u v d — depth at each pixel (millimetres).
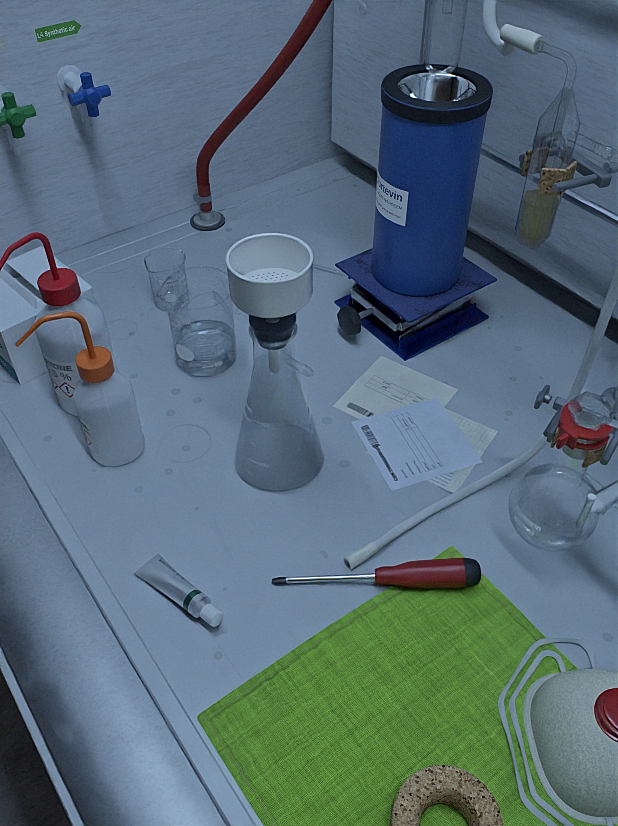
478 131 805
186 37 1042
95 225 1132
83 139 1041
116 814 561
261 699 646
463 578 702
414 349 963
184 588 700
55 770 607
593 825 576
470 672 664
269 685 655
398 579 709
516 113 923
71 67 969
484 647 680
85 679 635
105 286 1065
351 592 721
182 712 633
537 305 1033
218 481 817
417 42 1008
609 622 699
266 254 692
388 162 839
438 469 827
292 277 628
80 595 697
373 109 1142
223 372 939
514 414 887
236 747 618
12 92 949
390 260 917
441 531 771
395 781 600
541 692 628
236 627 696
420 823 578
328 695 650
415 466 830
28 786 1465
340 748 618
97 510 790
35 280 931
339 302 1032
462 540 763
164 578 717
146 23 997
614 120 818
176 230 1166
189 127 1128
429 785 571
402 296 940
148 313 1022
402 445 851
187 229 1168
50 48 945
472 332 993
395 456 840
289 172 1293
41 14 915
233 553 752
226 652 679
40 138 1005
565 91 853
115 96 1032
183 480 818
